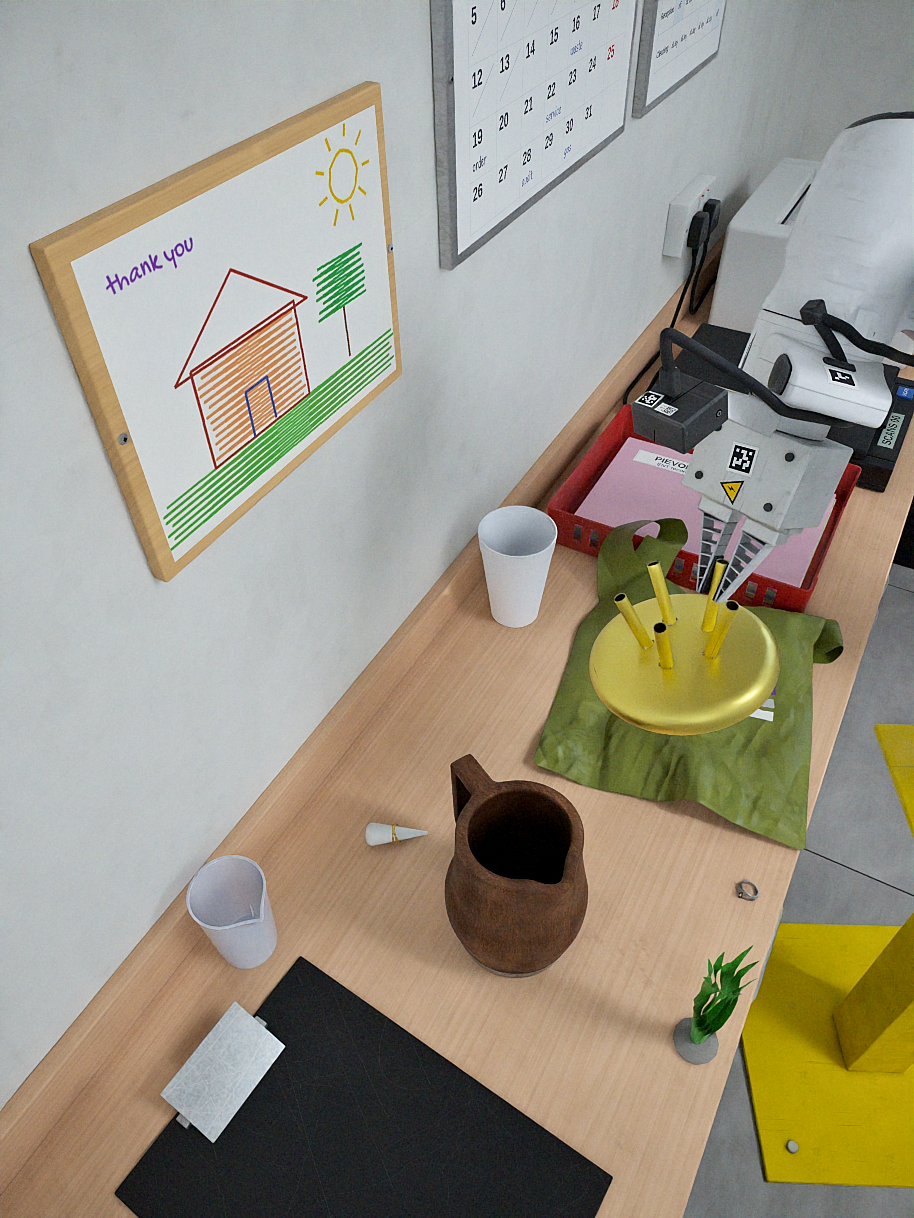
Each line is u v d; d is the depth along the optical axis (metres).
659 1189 0.690
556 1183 0.692
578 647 1.082
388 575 0.971
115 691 0.639
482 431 1.063
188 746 0.745
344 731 0.968
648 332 1.521
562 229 1.066
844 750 2.047
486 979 0.809
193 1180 0.700
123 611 0.617
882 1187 1.443
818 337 0.558
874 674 2.204
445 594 1.091
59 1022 0.718
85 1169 0.710
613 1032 0.773
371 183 0.676
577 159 1.000
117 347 0.515
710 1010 0.699
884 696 2.155
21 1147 0.700
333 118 0.613
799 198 1.614
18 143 0.435
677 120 1.303
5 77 0.419
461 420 1.000
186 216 0.527
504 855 0.851
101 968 0.744
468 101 0.757
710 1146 1.490
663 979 0.805
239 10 0.527
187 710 0.726
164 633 0.665
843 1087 1.537
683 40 1.169
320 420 0.726
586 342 1.286
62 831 0.640
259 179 0.570
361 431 0.816
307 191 0.614
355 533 0.873
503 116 0.819
